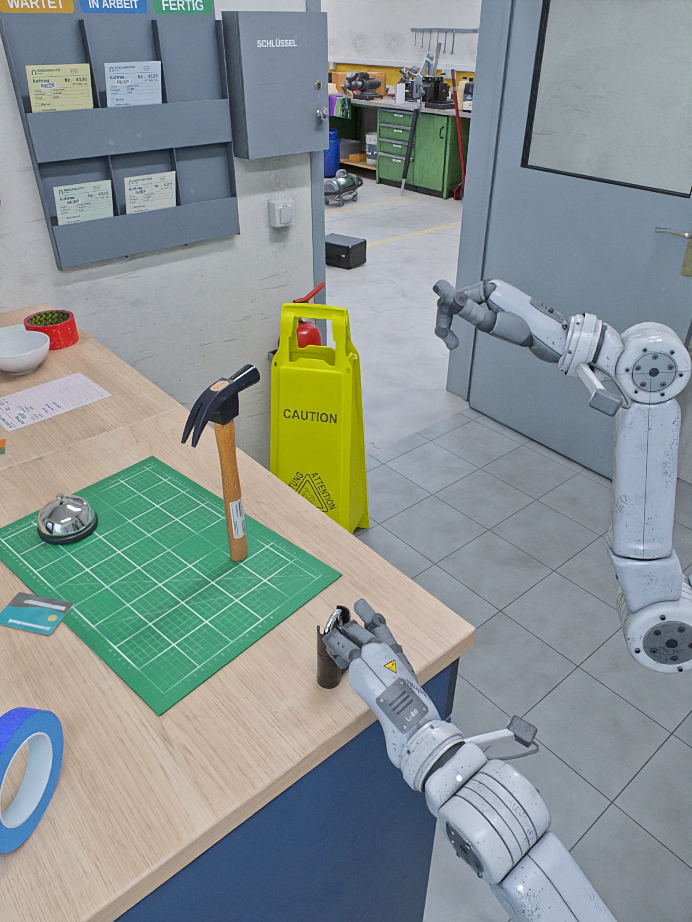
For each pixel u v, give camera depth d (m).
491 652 2.075
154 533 0.992
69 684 0.771
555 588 2.310
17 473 1.128
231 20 1.771
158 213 1.878
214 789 0.666
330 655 0.708
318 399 1.986
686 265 2.282
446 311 0.686
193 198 1.961
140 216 1.848
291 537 0.991
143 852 0.616
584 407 2.823
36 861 0.609
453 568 2.392
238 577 0.914
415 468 2.924
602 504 2.711
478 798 0.544
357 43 8.557
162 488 1.087
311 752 0.703
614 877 1.532
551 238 2.668
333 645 0.668
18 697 0.756
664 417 0.672
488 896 1.498
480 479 2.856
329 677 0.757
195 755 0.697
